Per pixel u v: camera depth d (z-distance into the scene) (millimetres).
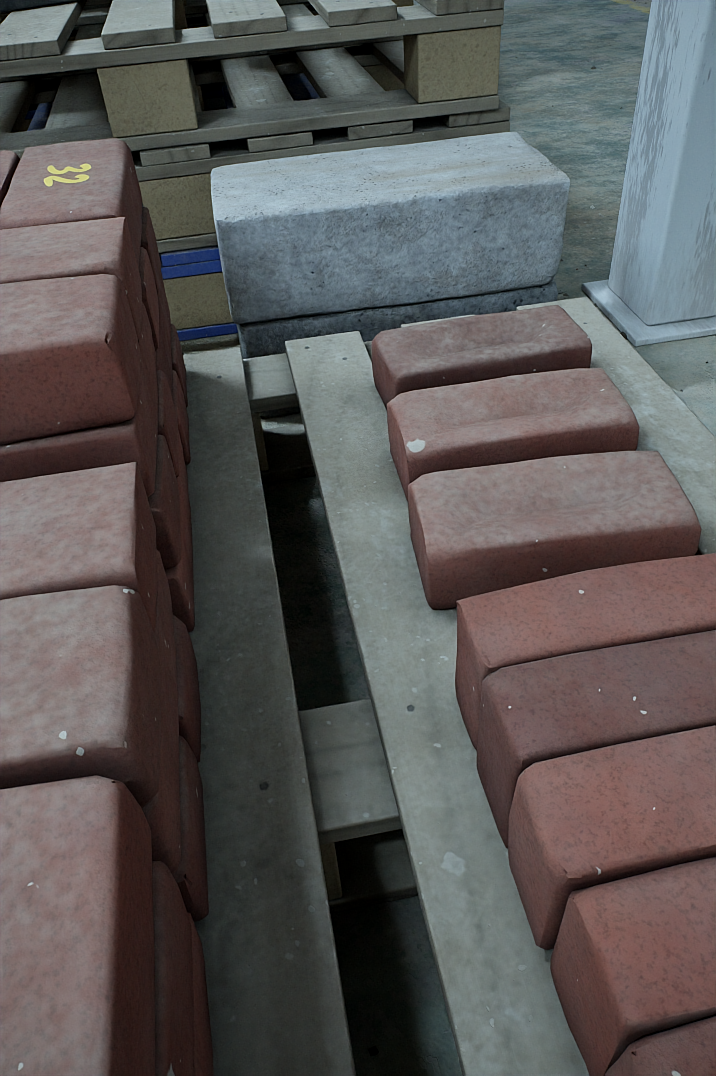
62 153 766
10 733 349
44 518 458
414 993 574
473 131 1212
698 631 494
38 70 1067
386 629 641
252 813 528
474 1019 431
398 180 1021
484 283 1064
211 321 1319
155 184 1176
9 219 641
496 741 467
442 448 713
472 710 530
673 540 627
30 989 270
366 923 613
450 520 634
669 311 1232
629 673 467
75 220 642
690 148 1074
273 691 602
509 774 451
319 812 546
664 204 1134
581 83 2383
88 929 284
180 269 1253
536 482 668
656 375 894
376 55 1577
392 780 543
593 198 1693
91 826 314
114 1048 260
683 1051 325
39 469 526
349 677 789
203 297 1290
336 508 757
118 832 315
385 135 1195
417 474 723
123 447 526
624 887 378
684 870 382
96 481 482
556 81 2417
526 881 444
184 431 807
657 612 500
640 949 355
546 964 449
